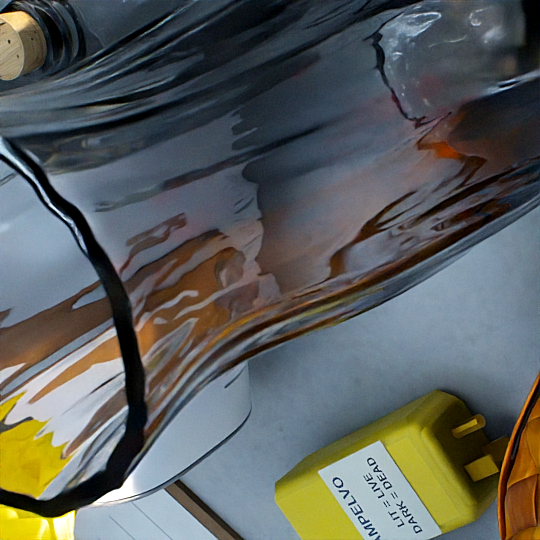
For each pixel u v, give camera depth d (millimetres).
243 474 472
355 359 420
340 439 431
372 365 418
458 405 400
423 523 397
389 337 409
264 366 441
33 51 297
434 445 385
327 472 407
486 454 400
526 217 365
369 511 406
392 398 420
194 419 389
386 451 391
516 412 398
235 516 485
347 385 427
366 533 412
